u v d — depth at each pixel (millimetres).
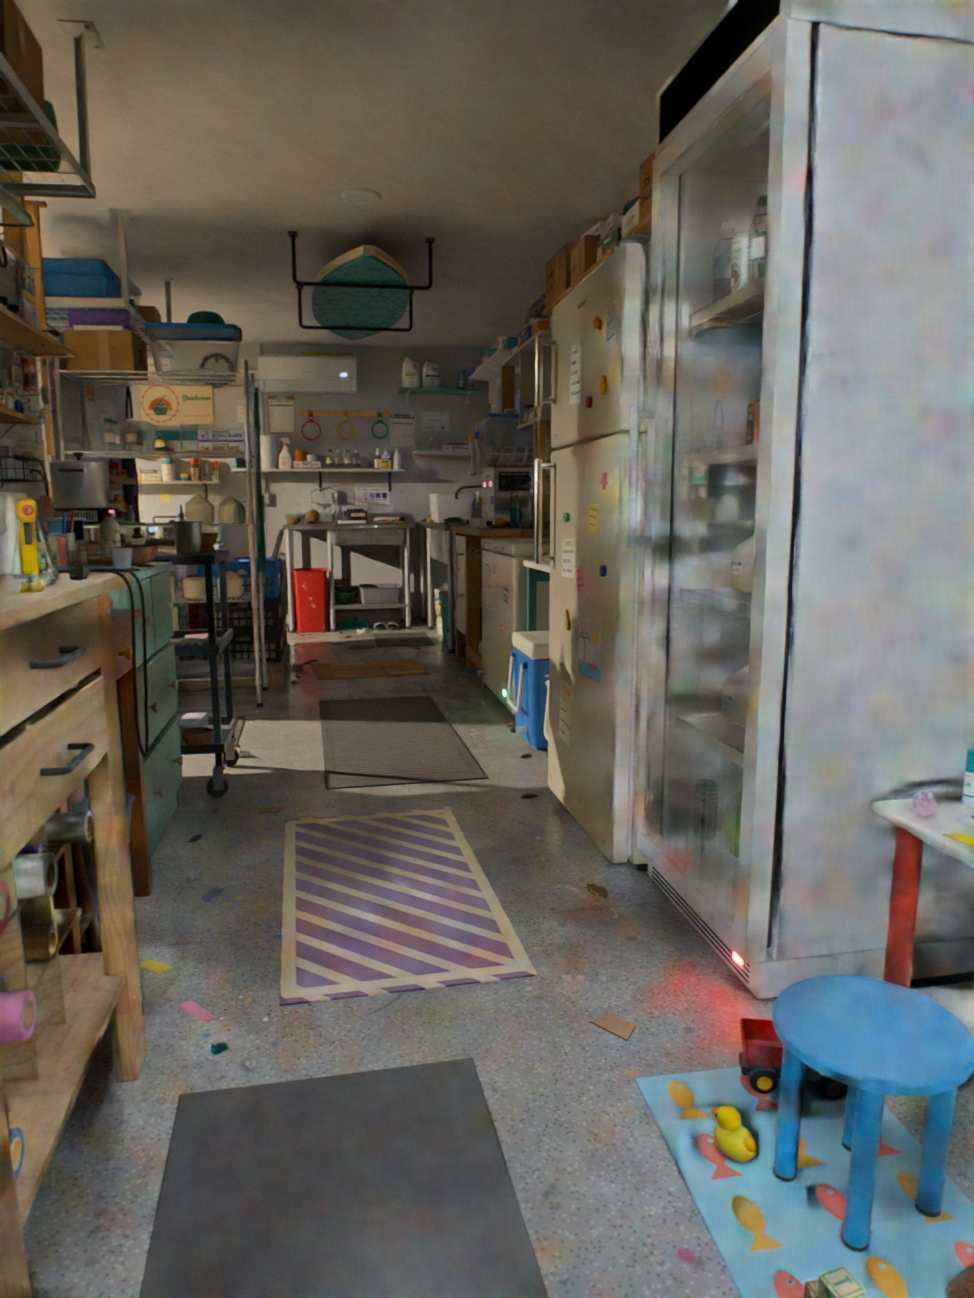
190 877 2326
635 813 2328
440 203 3982
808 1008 1230
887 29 1434
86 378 4278
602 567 2290
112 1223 1189
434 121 3126
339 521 7076
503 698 4244
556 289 4325
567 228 4344
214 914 2140
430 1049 1598
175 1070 1532
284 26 2483
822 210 1464
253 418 4589
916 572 1610
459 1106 1434
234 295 5656
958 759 1696
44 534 2590
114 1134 1367
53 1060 1228
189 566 7490
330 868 2408
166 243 4529
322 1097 1456
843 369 1518
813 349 1502
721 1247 1145
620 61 2695
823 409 1523
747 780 1650
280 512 7557
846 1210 1139
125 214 4058
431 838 2630
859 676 1624
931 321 1534
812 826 1658
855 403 1533
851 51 1428
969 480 1600
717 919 1799
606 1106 1439
